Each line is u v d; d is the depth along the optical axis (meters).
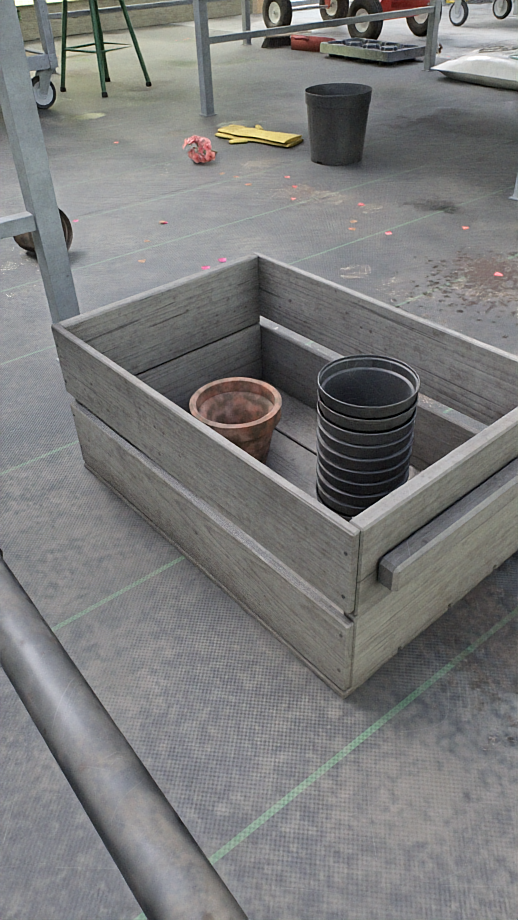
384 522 0.559
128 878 0.286
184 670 0.704
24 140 0.974
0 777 0.621
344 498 0.724
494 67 2.932
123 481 0.879
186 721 0.659
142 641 0.734
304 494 0.577
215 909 0.268
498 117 2.542
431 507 0.606
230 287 0.985
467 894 0.535
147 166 2.184
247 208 1.831
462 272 1.459
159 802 0.305
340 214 1.769
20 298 1.431
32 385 1.155
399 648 0.711
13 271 1.546
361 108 2.029
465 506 0.625
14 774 0.623
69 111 2.884
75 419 0.918
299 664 0.705
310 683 0.687
